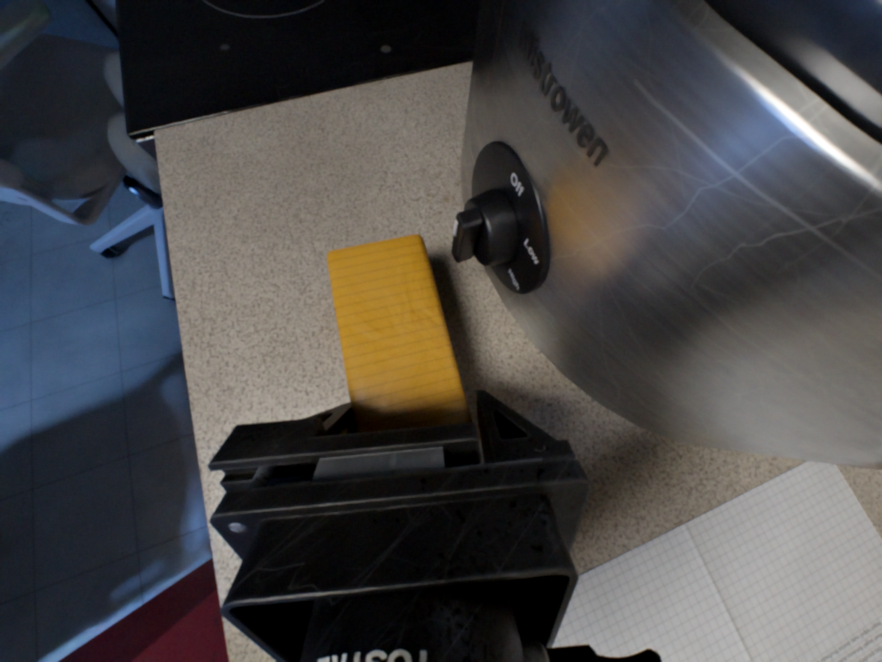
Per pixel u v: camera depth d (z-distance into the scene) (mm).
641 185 75
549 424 191
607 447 188
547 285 135
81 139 677
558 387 197
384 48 277
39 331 1081
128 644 298
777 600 169
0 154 657
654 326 98
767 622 166
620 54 65
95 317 1105
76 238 1188
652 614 164
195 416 182
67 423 1002
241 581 67
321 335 200
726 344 83
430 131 252
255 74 261
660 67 59
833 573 174
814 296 60
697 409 116
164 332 1102
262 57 267
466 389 194
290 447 95
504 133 119
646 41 59
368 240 221
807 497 185
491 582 75
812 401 78
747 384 89
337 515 79
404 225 226
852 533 180
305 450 94
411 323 151
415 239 164
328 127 248
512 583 109
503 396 194
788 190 53
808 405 80
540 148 100
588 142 82
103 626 858
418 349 148
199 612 354
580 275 113
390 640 59
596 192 87
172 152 234
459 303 210
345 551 71
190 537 930
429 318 152
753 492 184
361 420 137
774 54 53
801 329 66
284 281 209
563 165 94
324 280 210
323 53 271
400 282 156
